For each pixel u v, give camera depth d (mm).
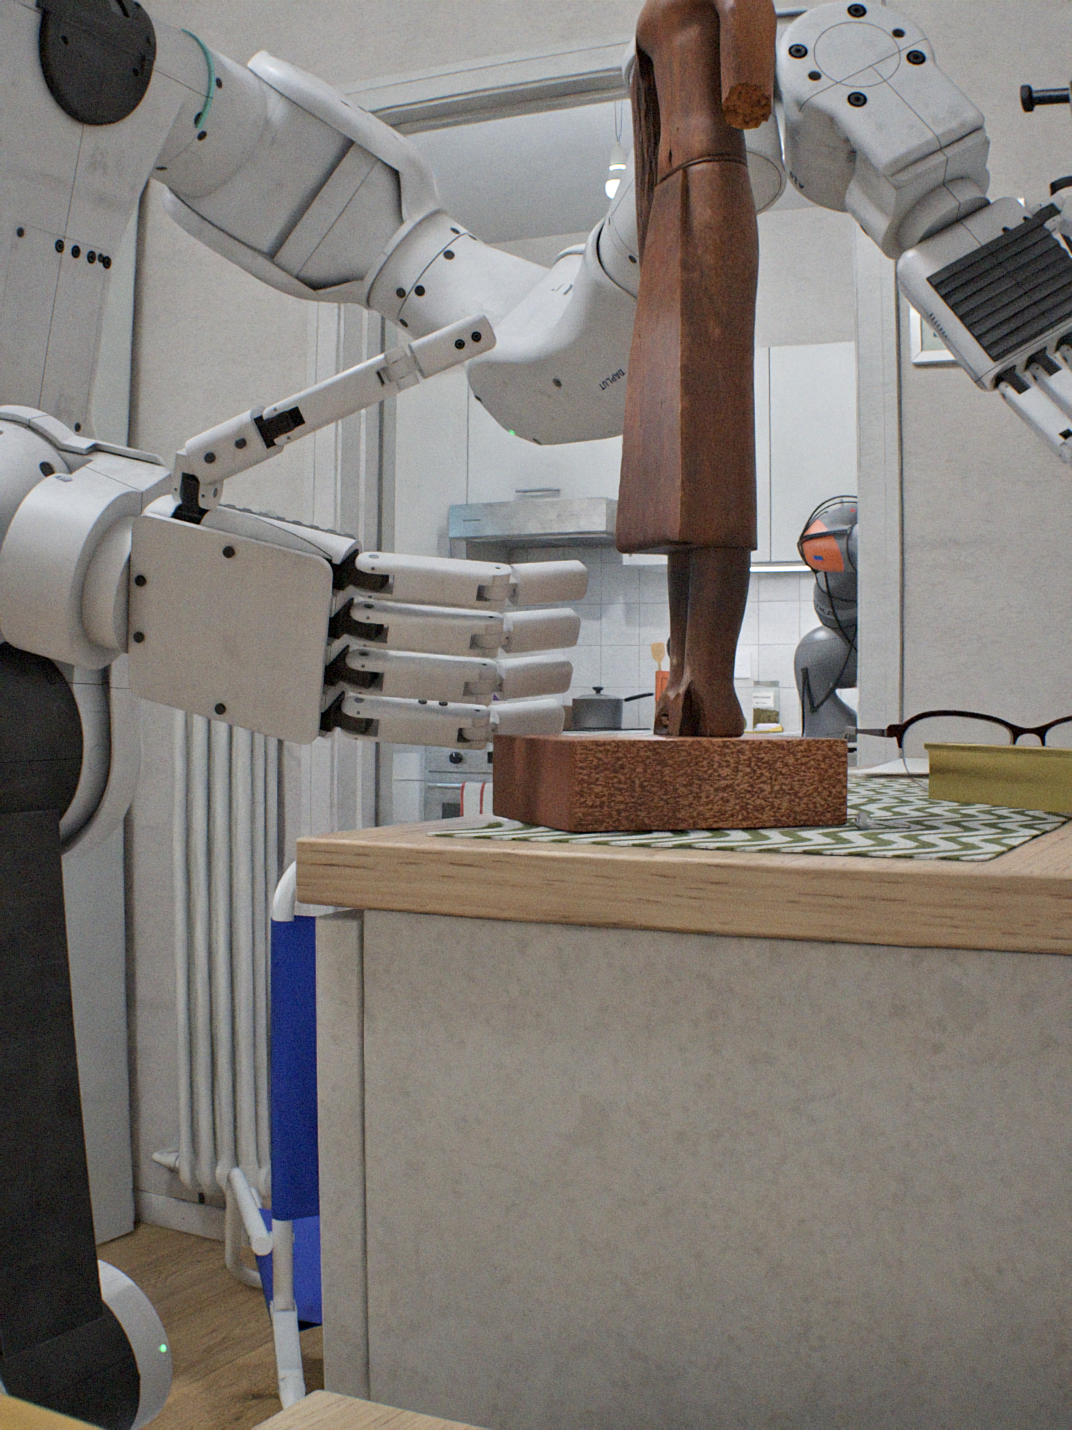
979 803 687
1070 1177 426
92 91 934
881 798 713
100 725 1031
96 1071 2856
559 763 544
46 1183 972
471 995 508
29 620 607
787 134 843
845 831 549
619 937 485
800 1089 461
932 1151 443
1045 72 2248
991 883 432
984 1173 436
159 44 997
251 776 2768
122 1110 2918
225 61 1071
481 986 506
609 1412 488
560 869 489
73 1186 995
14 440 646
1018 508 2290
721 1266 471
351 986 529
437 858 508
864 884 448
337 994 532
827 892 453
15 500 625
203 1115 2782
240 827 2734
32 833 989
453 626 601
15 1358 928
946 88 778
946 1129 441
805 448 5298
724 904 466
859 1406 452
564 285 1088
